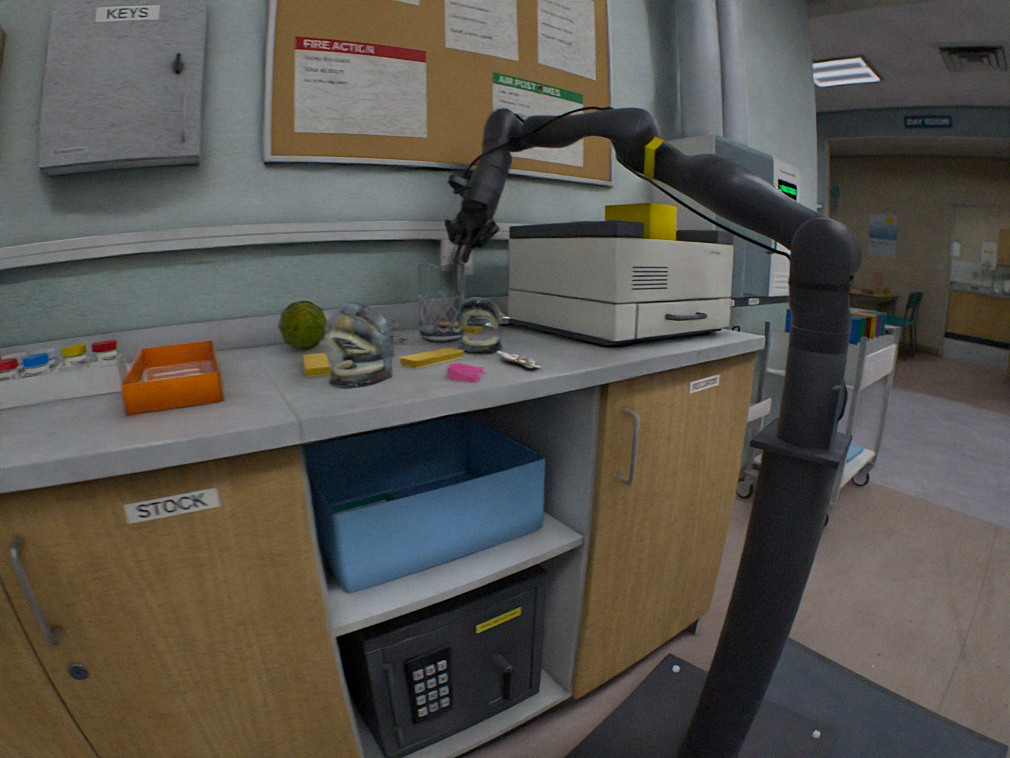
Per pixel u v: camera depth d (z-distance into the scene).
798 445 0.656
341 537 0.712
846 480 1.772
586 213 1.375
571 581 0.954
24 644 0.397
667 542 1.039
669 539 1.041
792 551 0.667
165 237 0.811
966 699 0.795
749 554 0.728
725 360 1.019
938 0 1.524
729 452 1.111
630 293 0.892
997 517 1.583
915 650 1.038
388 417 0.597
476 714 0.916
